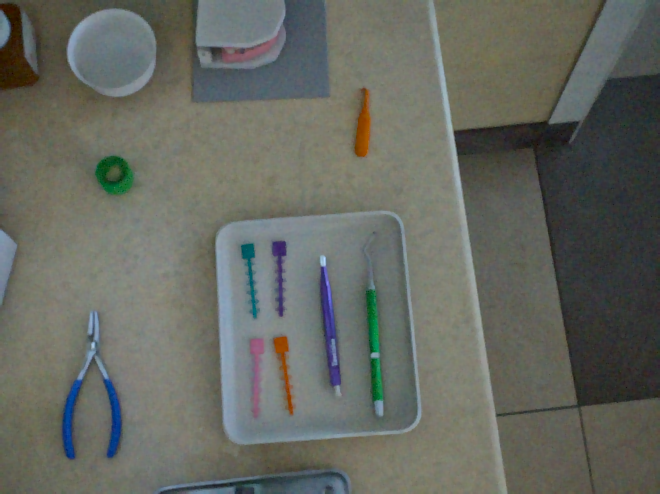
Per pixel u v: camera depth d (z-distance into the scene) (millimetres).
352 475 874
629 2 1411
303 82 975
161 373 901
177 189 949
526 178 1903
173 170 954
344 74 980
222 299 907
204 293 921
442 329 910
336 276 921
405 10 999
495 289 1844
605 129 1928
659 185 1896
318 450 881
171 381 899
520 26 1459
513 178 1903
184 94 976
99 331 905
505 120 1793
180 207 944
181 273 926
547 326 1824
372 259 925
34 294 922
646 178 1900
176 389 897
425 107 970
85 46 964
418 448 880
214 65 974
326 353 901
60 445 884
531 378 1798
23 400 895
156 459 880
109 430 887
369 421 884
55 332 912
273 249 926
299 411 887
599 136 1925
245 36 926
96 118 970
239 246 930
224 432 886
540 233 1872
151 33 943
